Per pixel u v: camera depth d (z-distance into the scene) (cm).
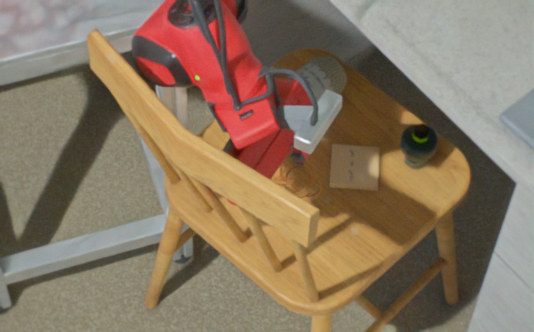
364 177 224.2
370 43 295.3
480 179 279.4
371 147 227.2
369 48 295.7
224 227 219.9
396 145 228.7
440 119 286.7
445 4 207.9
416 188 224.5
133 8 205.2
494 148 194.8
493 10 207.5
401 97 289.3
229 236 219.1
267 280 215.2
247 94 185.6
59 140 281.8
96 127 283.7
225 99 185.6
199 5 173.9
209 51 180.5
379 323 241.4
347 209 222.2
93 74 290.5
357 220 221.2
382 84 290.9
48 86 288.6
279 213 176.2
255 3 252.7
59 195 275.1
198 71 183.2
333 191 223.9
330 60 228.6
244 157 189.5
